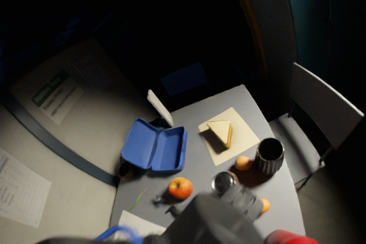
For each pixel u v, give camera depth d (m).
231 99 0.590
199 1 3.395
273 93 1.014
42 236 0.188
